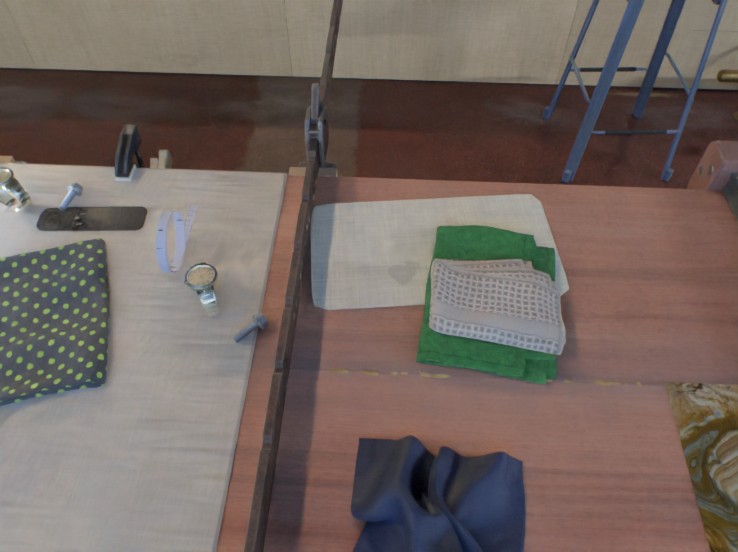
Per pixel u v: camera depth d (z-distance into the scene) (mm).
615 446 694
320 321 797
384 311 807
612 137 2670
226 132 2691
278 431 689
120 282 834
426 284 814
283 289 829
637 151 2614
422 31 2723
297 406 724
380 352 769
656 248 873
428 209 914
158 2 2681
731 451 689
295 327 788
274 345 775
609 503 655
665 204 926
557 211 917
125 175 948
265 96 2848
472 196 936
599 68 2556
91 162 2573
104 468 677
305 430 706
